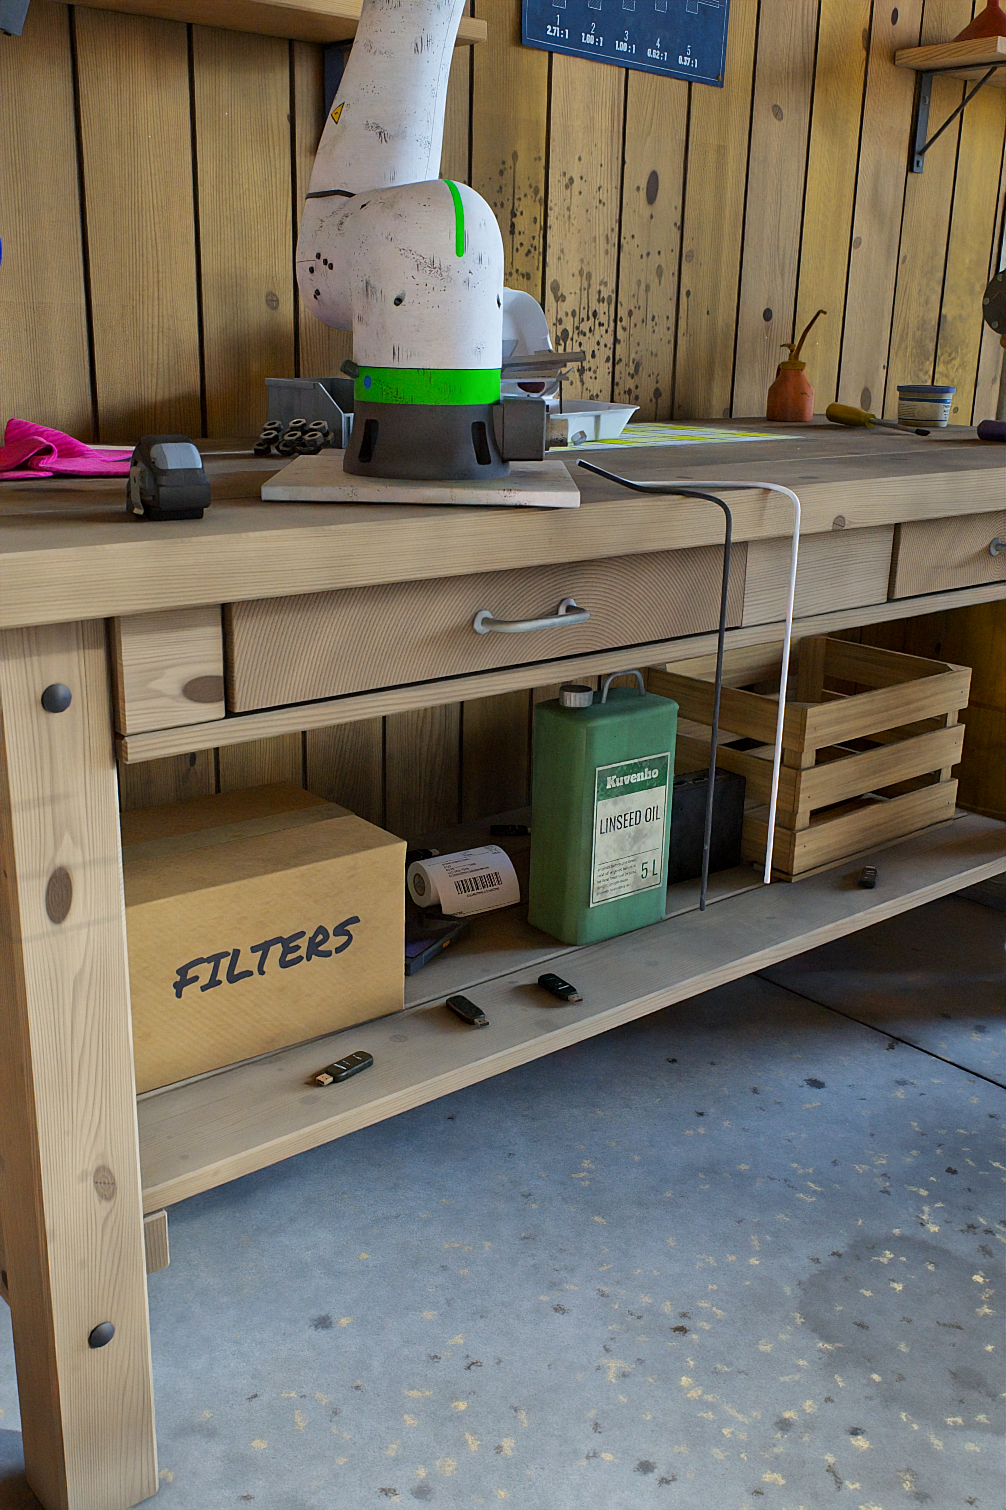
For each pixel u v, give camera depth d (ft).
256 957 4.789
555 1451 4.418
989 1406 4.642
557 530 4.081
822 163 8.001
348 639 3.846
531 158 6.732
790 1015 7.234
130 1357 4.026
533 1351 4.843
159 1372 4.710
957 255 8.990
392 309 4.088
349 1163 5.891
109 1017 3.713
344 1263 5.271
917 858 6.858
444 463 4.177
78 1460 3.997
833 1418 4.576
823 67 7.821
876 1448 4.458
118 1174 3.850
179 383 5.872
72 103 5.332
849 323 8.480
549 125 6.754
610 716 5.605
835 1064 6.765
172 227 5.692
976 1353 4.880
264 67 5.777
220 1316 4.978
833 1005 7.351
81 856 3.550
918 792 7.051
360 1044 4.996
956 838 7.138
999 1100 6.482
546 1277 5.218
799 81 7.730
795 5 7.575
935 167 8.647
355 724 6.871
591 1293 5.138
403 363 4.121
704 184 7.469
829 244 8.201
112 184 5.499
